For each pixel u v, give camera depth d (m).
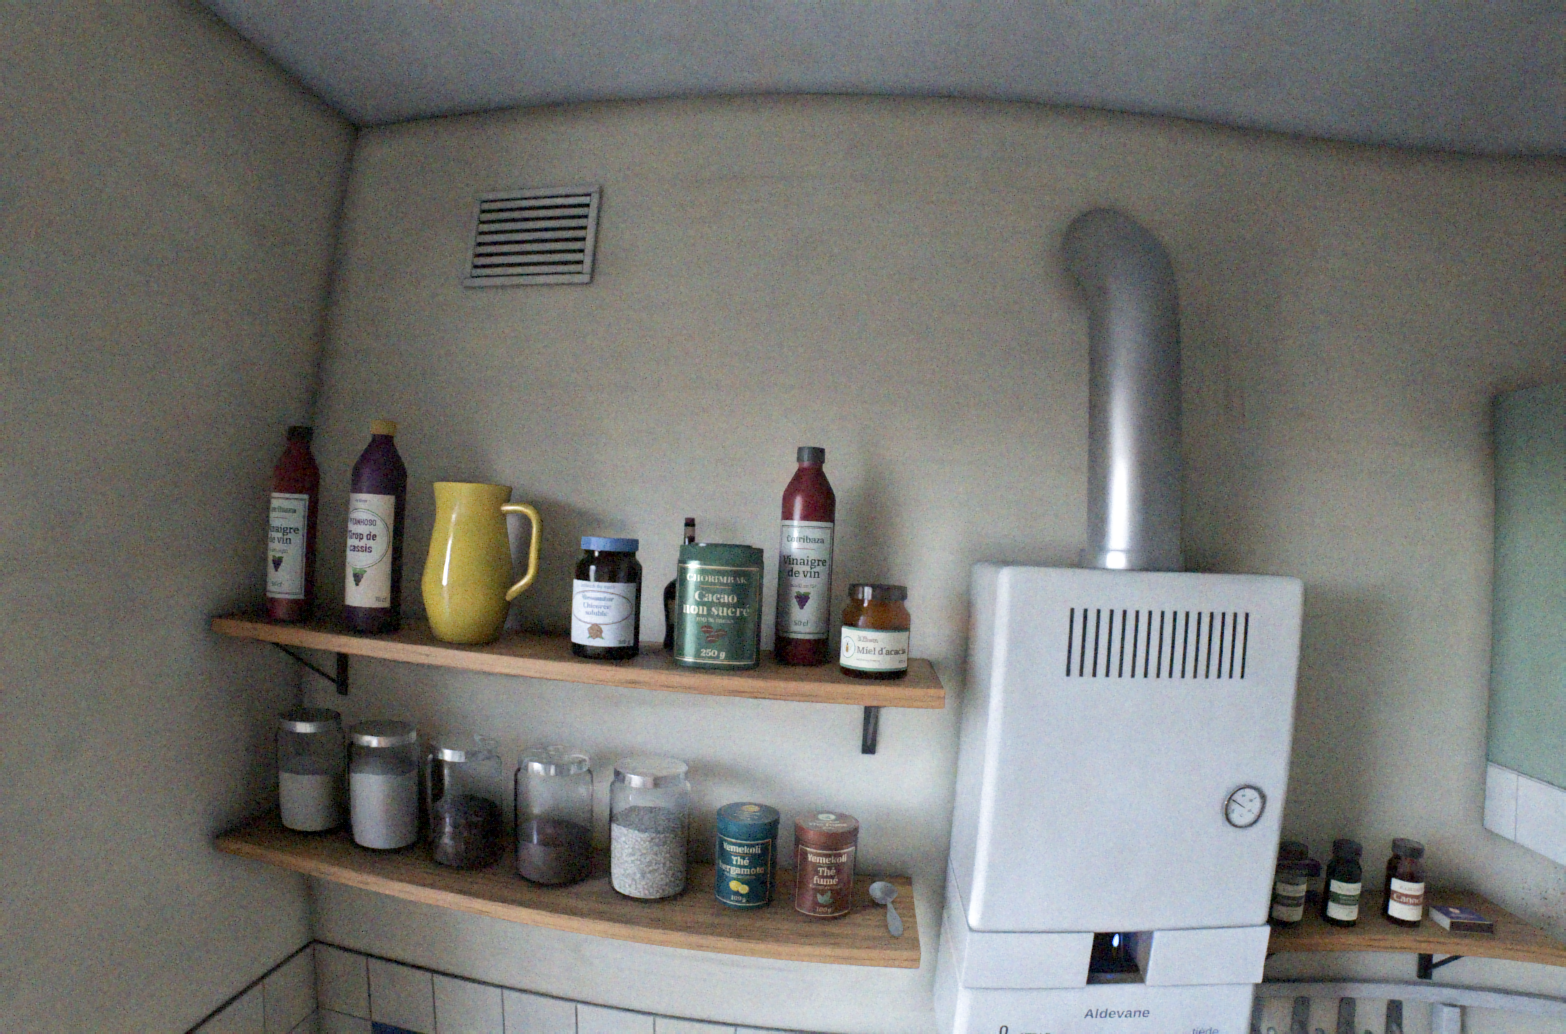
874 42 0.906
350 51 0.903
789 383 1.029
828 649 1.008
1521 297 0.924
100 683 0.722
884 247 1.025
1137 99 0.960
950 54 0.917
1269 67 0.829
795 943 0.792
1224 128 0.982
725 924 0.829
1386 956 0.902
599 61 0.969
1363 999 0.903
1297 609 0.736
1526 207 0.928
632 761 0.931
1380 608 0.930
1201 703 0.743
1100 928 0.742
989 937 0.753
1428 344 0.937
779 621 0.917
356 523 0.898
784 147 1.045
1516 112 0.842
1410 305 0.942
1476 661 0.910
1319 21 0.731
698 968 1.005
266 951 0.961
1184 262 0.982
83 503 0.699
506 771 1.045
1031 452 0.993
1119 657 0.755
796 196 1.040
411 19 0.845
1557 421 0.820
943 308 1.013
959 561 0.996
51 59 0.630
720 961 1.002
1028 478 0.992
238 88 0.853
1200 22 0.770
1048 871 0.751
